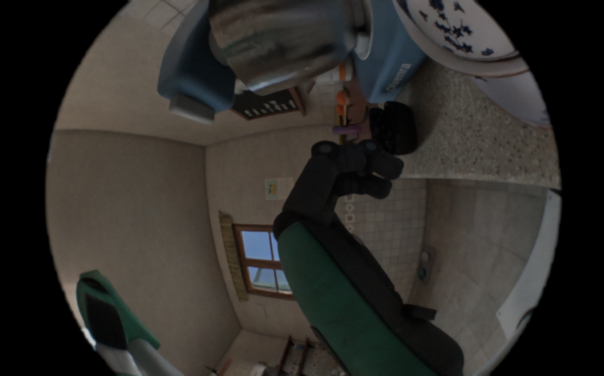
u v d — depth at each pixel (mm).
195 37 90
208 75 134
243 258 1763
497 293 227
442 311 722
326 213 119
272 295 1790
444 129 90
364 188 130
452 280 737
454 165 85
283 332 1795
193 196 1520
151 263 857
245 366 1010
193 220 1494
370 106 308
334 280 53
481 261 470
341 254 60
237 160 1625
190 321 1066
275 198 1581
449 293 722
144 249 818
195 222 1522
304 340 1751
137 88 326
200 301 1330
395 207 1371
